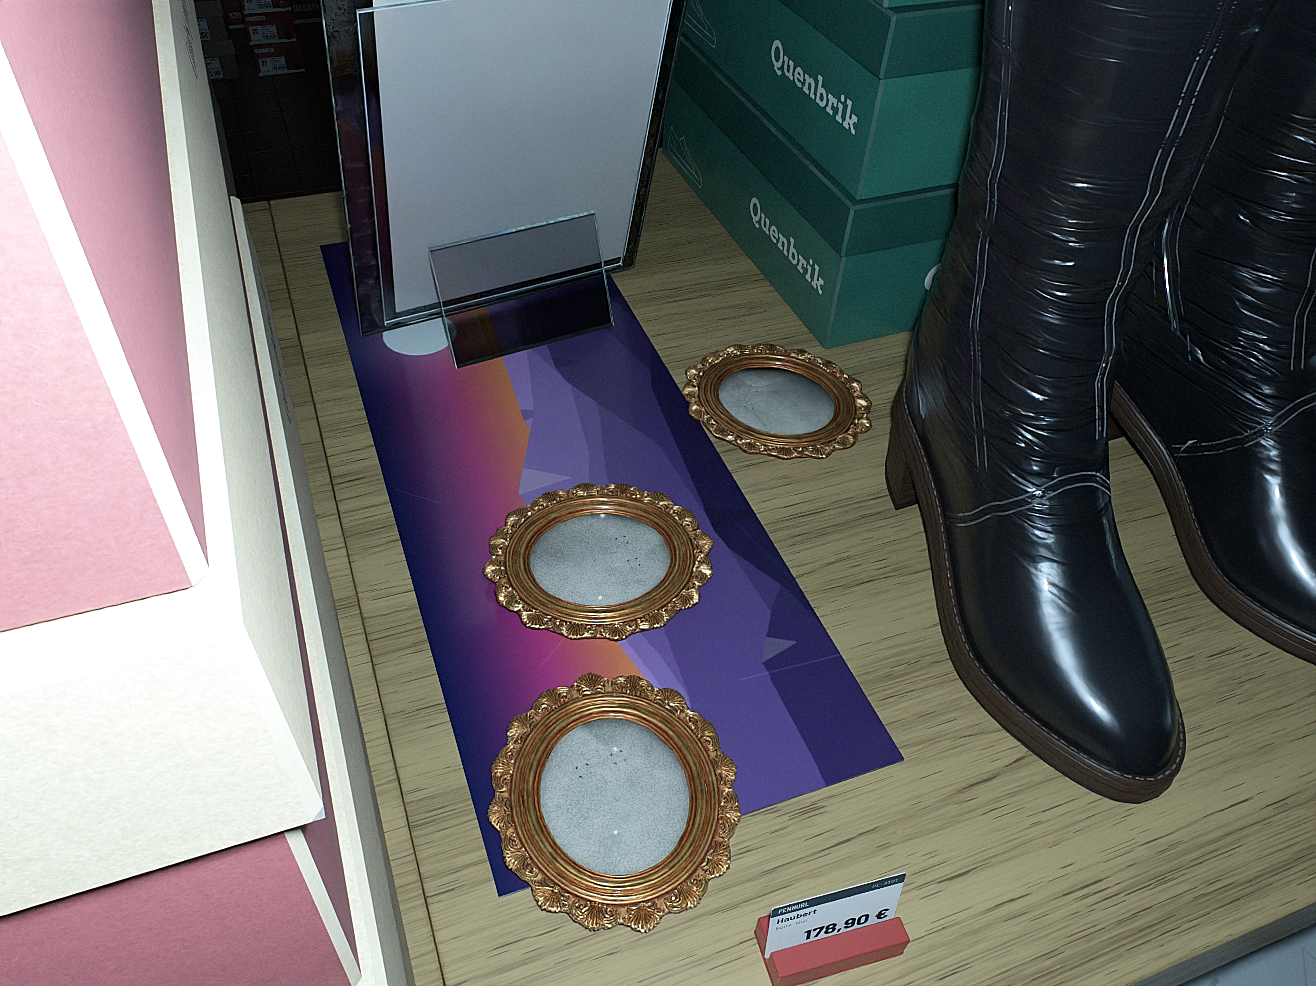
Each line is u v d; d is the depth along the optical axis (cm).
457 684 53.0
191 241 17.1
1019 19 42.0
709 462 65.7
